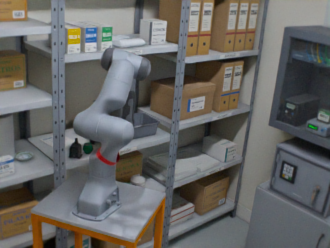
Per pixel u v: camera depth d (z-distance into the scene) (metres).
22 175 1.976
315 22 2.605
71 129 2.556
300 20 2.684
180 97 2.518
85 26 2.015
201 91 2.708
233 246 3.032
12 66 1.998
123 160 2.667
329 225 2.304
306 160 2.383
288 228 2.528
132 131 1.608
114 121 1.596
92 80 2.582
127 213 1.697
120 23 2.585
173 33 2.513
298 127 2.504
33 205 2.139
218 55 2.633
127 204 1.761
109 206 1.702
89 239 2.525
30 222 2.161
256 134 3.136
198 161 3.038
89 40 2.013
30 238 2.127
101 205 1.642
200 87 2.689
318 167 2.333
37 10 2.202
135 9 2.606
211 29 2.737
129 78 1.673
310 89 2.703
